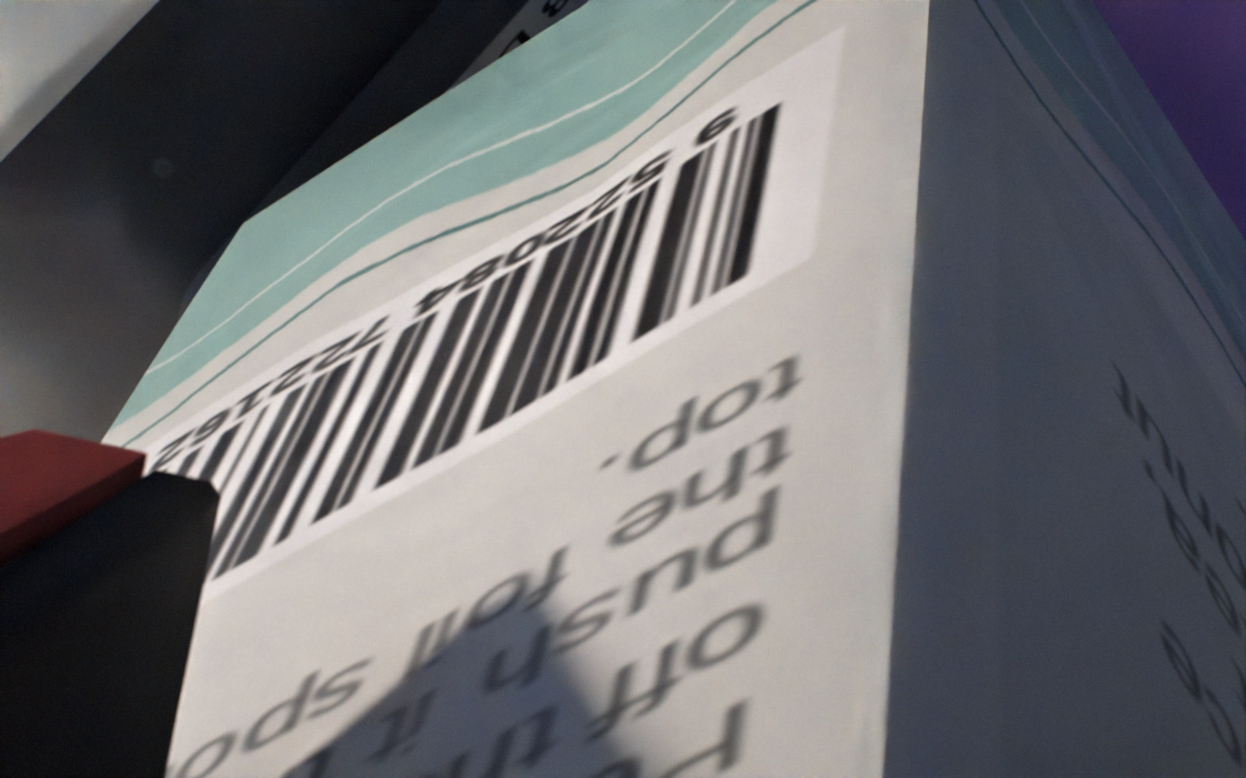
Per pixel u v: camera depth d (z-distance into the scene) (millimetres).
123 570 65
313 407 114
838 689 67
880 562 72
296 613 93
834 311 88
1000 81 114
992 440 84
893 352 84
